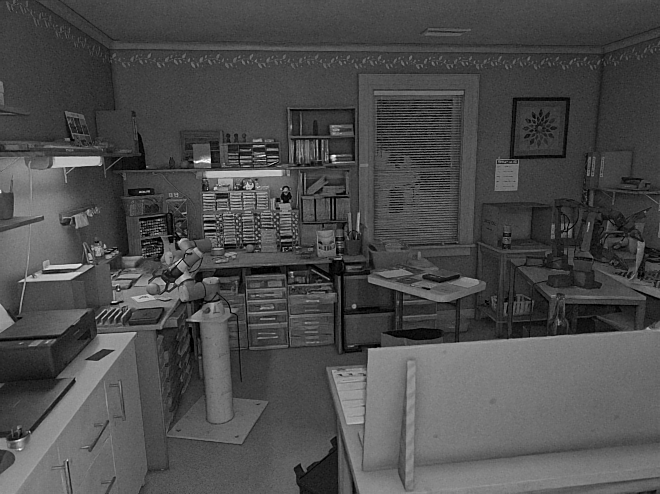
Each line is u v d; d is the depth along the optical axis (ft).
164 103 12.269
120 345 6.474
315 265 13.612
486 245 13.344
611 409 3.691
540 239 13.467
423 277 10.088
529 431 3.670
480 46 12.927
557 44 13.037
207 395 8.896
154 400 7.482
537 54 13.260
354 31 11.277
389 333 10.742
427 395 3.395
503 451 3.720
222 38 11.726
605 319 11.662
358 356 11.926
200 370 10.778
